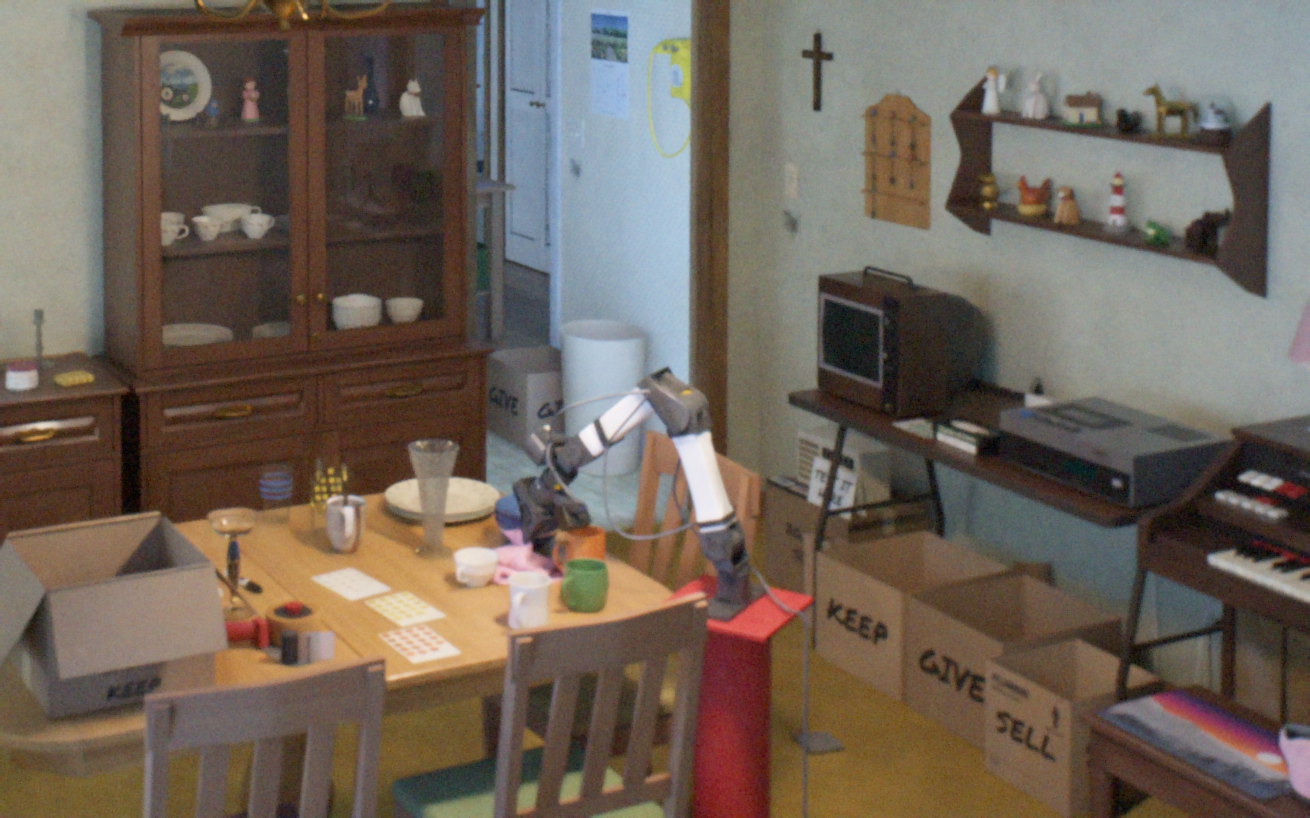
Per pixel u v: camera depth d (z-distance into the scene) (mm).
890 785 4564
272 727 2979
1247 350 4703
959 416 4945
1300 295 4558
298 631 3497
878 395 5159
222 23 5258
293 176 5407
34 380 5044
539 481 3845
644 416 3703
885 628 5082
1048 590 5076
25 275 5440
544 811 3292
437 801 3519
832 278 5336
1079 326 5210
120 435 5074
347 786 4563
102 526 3528
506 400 7476
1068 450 4501
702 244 6499
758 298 6557
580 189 7656
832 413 5185
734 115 6478
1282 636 4182
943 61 5683
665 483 6939
